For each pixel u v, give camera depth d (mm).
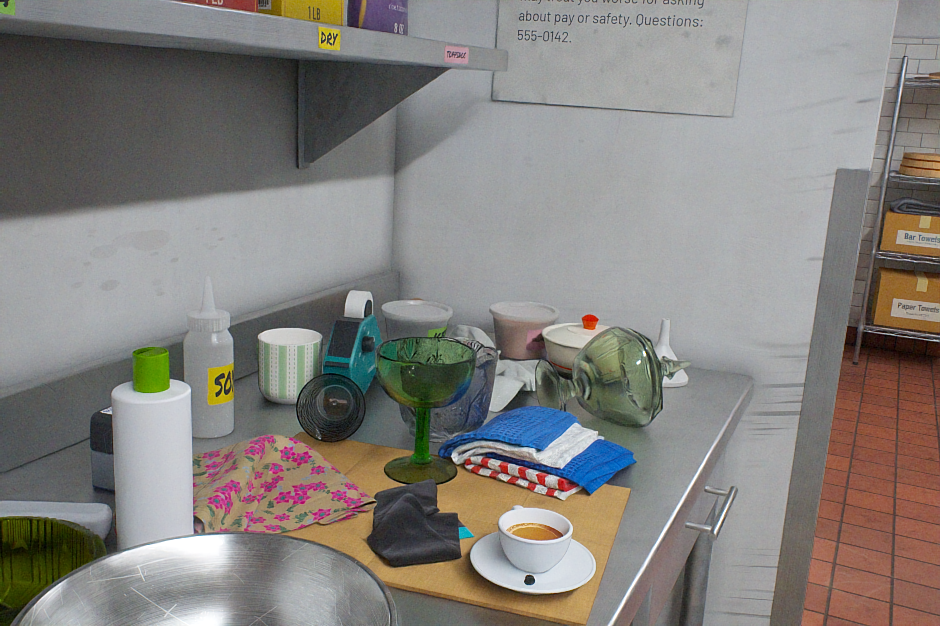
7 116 993
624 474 1114
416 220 1771
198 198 1283
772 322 1529
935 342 5245
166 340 1241
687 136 1528
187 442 770
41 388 1052
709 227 1542
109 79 1111
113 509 954
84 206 1105
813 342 1506
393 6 1288
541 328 1549
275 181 1436
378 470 1074
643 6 1515
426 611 801
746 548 1622
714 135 1510
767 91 1463
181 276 1275
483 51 1370
